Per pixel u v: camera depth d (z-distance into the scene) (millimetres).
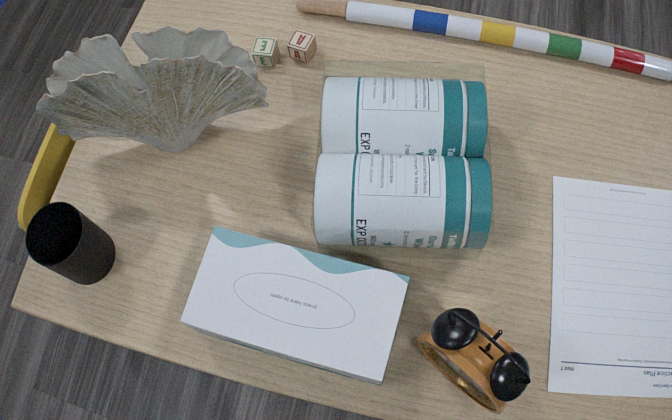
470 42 806
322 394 637
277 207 728
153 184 754
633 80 766
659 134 731
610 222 688
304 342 590
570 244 681
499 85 775
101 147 783
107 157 776
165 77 613
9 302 1458
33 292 706
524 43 774
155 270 707
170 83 625
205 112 694
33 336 1417
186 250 715
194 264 707
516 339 644
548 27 1679
